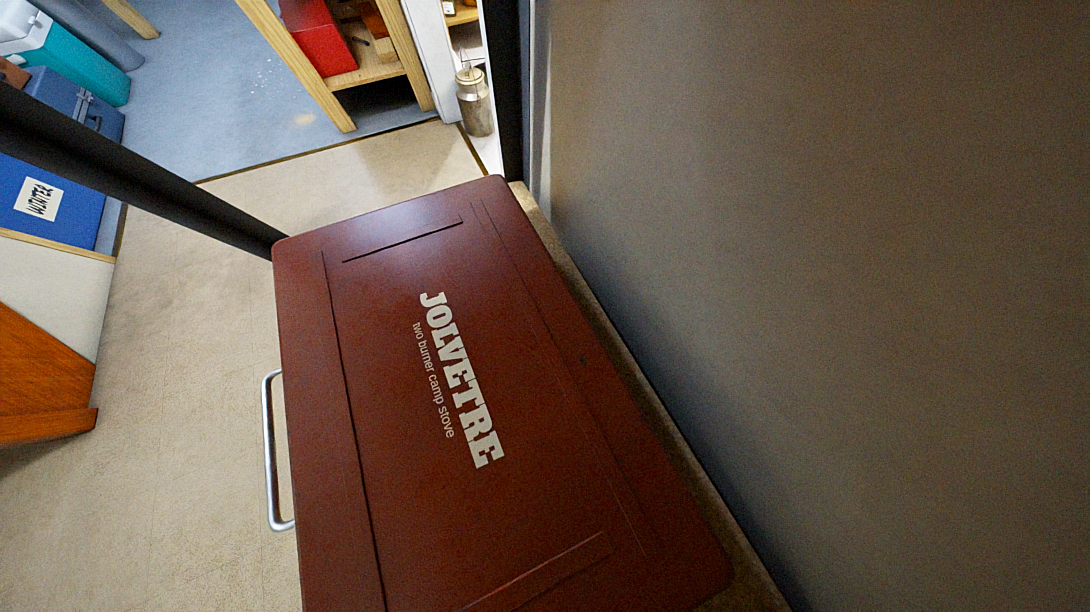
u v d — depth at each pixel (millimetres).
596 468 171
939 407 95
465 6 1421
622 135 187
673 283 205
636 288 261
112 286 925
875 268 95
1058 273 65
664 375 285
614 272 290
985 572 103
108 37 1370
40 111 169
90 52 1294
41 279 789
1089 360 66
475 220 253
